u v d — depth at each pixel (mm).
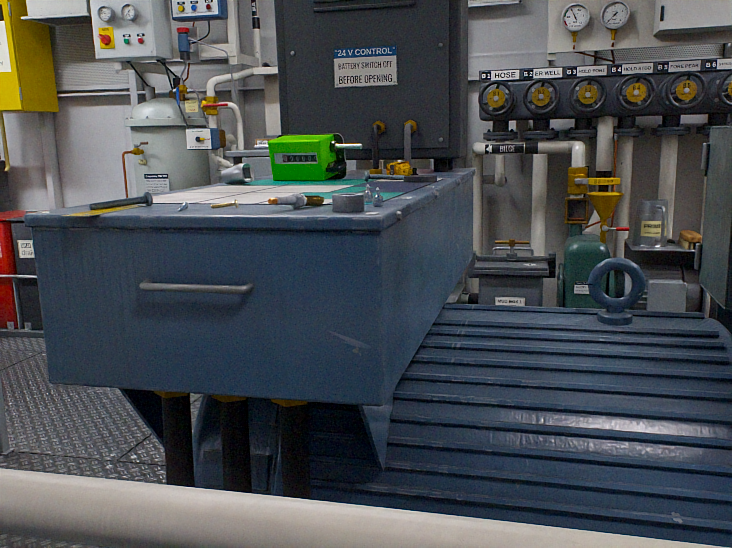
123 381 733
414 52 1265
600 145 2764
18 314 3442
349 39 1288
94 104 3686
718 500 785
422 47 1260
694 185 3063
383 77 1286
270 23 3374
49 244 722
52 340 744
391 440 884
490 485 849
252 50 3422
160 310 706
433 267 941
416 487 868
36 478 483
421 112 1283
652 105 2702
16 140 3842
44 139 3719
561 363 906
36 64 3480
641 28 2640
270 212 682
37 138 3808
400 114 1293
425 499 863
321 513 429
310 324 669
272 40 3388
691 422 831
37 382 2782
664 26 2477
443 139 1283
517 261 2715
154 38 2913
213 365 703
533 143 2738
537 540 397
